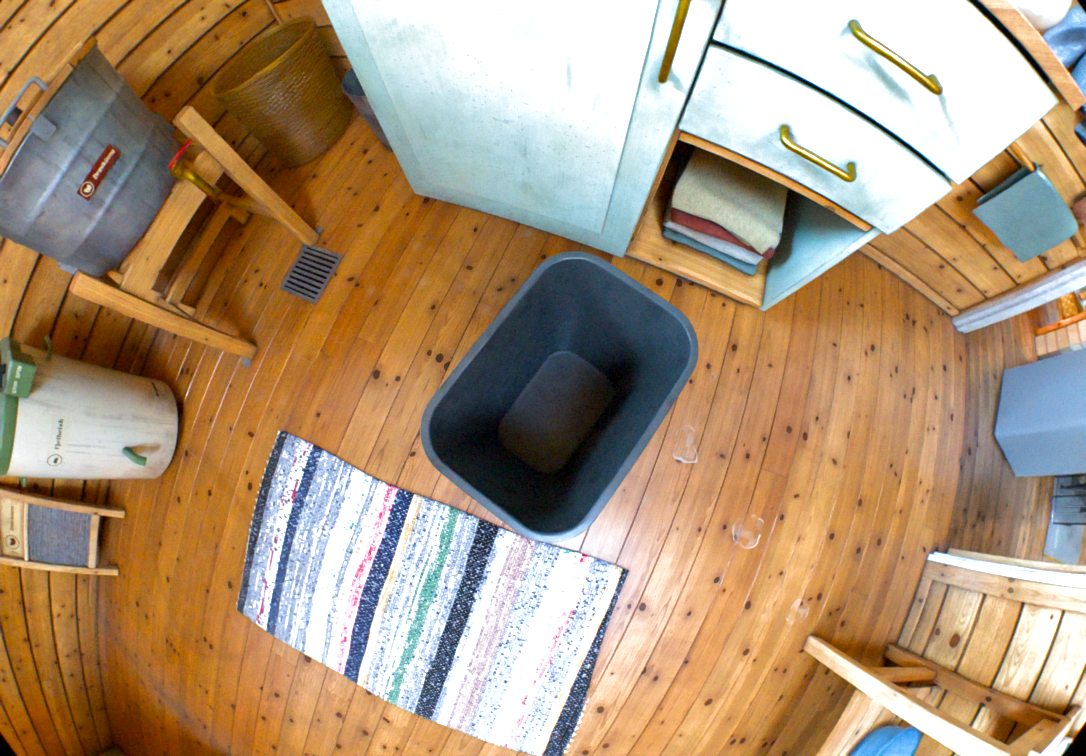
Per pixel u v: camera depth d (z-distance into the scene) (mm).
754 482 755
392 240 921
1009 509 657
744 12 228
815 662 625
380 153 1006
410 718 625
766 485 752
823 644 588
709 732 596
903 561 672
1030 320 844
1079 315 518
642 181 545
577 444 780
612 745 602
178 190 469
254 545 724
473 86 464
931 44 135
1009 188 340
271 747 563
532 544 732
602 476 453
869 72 209
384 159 1000
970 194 482
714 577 706
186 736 520
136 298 457
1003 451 716
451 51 405
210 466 778
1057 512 566
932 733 190
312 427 803
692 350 443
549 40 351
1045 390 529
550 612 694
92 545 585
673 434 787
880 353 823
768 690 617
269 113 760
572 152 540
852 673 456
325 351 849
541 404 803
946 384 791
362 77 492
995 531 646
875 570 676
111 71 234
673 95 369
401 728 616
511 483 539
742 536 726
